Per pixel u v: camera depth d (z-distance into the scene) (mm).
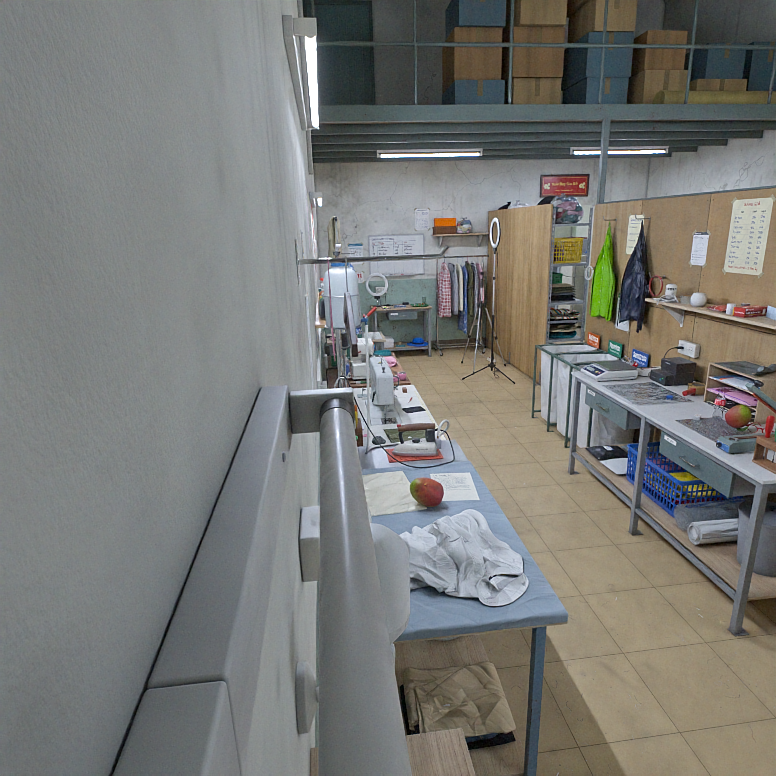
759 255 3027
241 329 372
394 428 3034
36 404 108
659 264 3942
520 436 4865
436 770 683
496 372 7002
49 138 120
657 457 3559
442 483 2169
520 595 1497
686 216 3615
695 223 3532
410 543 1568
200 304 255
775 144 5793
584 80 5136
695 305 3325
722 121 5315
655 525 3038
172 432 198
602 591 2788
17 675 96
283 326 729
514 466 4266
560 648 2422
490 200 7909
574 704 2137
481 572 1541
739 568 2615
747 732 1992
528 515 3541
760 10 5863
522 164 7817
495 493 3846
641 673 2272
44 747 103
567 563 3028
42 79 118
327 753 147
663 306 3680
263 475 285
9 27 106
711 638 2449
